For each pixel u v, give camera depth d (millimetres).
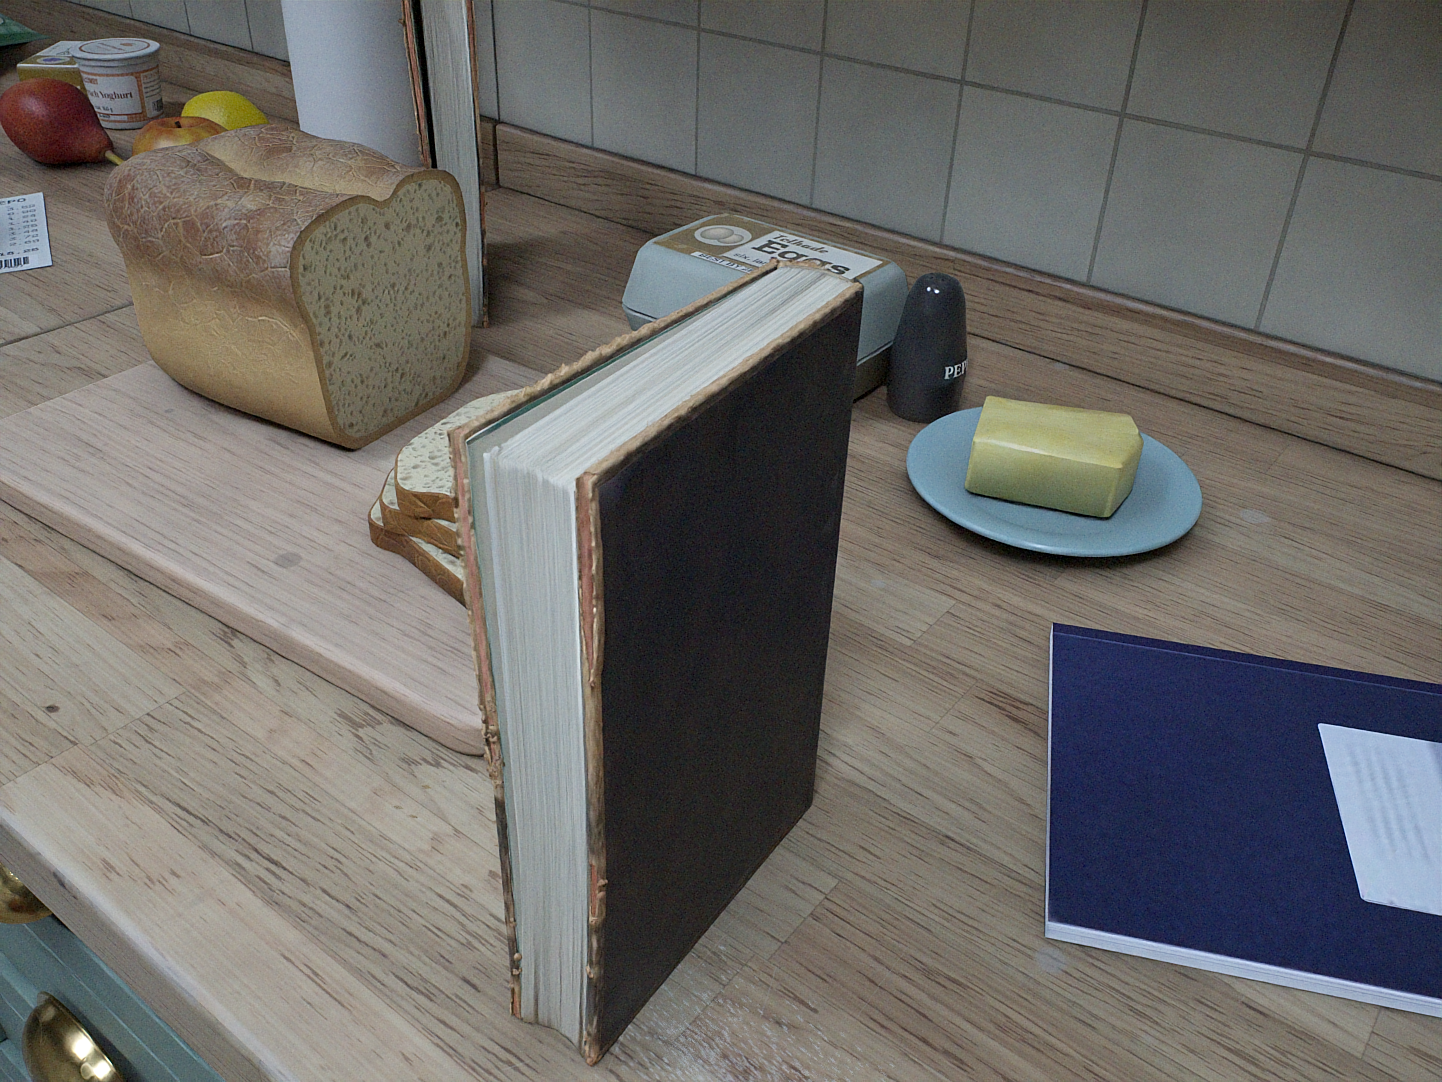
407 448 544
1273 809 448
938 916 413
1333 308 666
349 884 416
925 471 628
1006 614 554
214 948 394
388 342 613
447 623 505
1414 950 398
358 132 942
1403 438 666
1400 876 424
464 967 391
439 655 488
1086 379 755
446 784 456
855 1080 363
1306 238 660
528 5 926
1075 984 393
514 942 354
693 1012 380
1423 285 635
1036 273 762
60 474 590
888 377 704
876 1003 385
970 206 772
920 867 431
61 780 452
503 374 693
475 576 285
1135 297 731
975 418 677
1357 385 669
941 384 685
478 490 275
